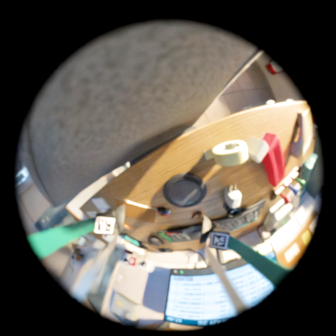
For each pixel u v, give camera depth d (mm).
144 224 286
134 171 174
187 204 192
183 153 145
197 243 352
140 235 362
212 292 95
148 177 178
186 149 141
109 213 68
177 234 260
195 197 179
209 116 652
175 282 195
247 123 98
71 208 524
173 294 136
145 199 212
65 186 55
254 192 166
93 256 709
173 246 402
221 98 532
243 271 109
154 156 154
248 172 143
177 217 236
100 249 921
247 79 297
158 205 218
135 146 157
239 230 276
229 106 555
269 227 183
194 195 177
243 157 82
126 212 252
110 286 226
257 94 357
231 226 219
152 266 395
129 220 290
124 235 372
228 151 91
